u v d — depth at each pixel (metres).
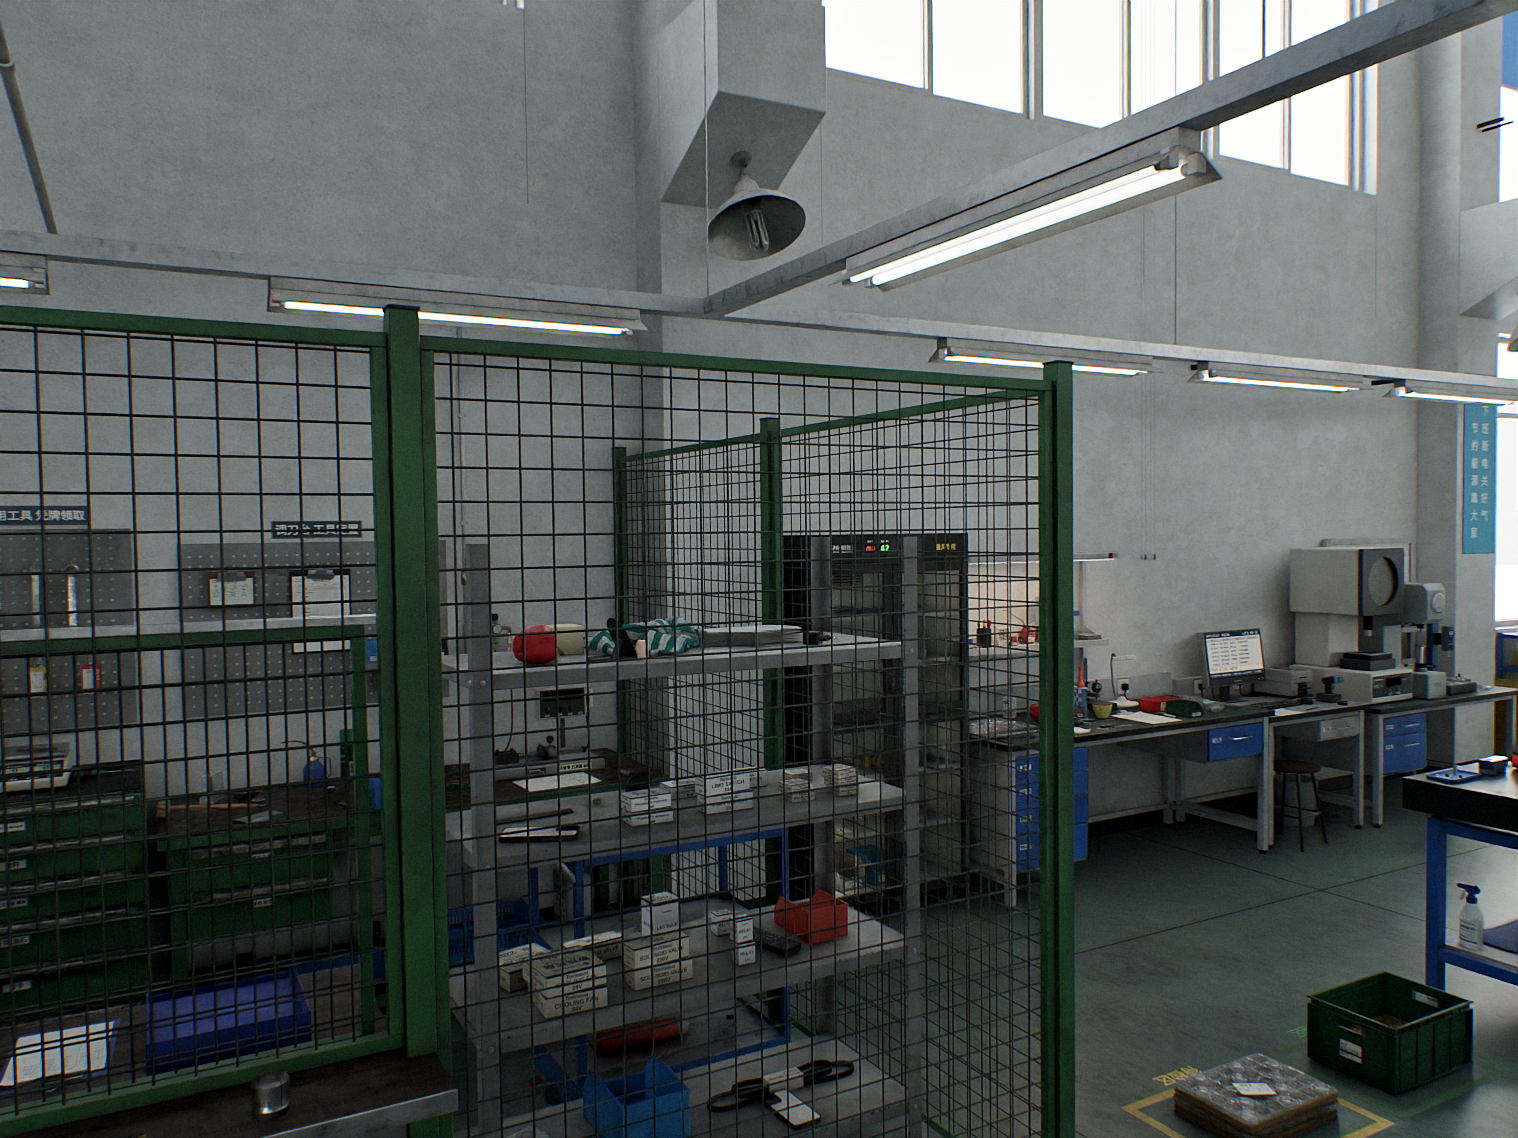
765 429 3.845
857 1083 2.643
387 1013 1.948
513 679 2.089
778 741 3.859
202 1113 1.757
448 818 2.377
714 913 2.621
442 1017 1.980
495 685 2.073
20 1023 3.521
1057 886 2.671
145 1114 1.757
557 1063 3.391
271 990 2.215
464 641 4.745
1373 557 6.848
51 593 4.052
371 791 3.955
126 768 4.034
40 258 3.161
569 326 3.979
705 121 4.181
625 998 2.269
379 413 1.903
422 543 1.930
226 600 4.304
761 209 4.747
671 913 2.521
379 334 1.899
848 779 2.539
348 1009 2.138
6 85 2.455
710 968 2.420
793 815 2.391
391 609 1.920
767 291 3.772
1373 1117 3.449
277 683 4.425
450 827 2.303
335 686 4.530
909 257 3.030
